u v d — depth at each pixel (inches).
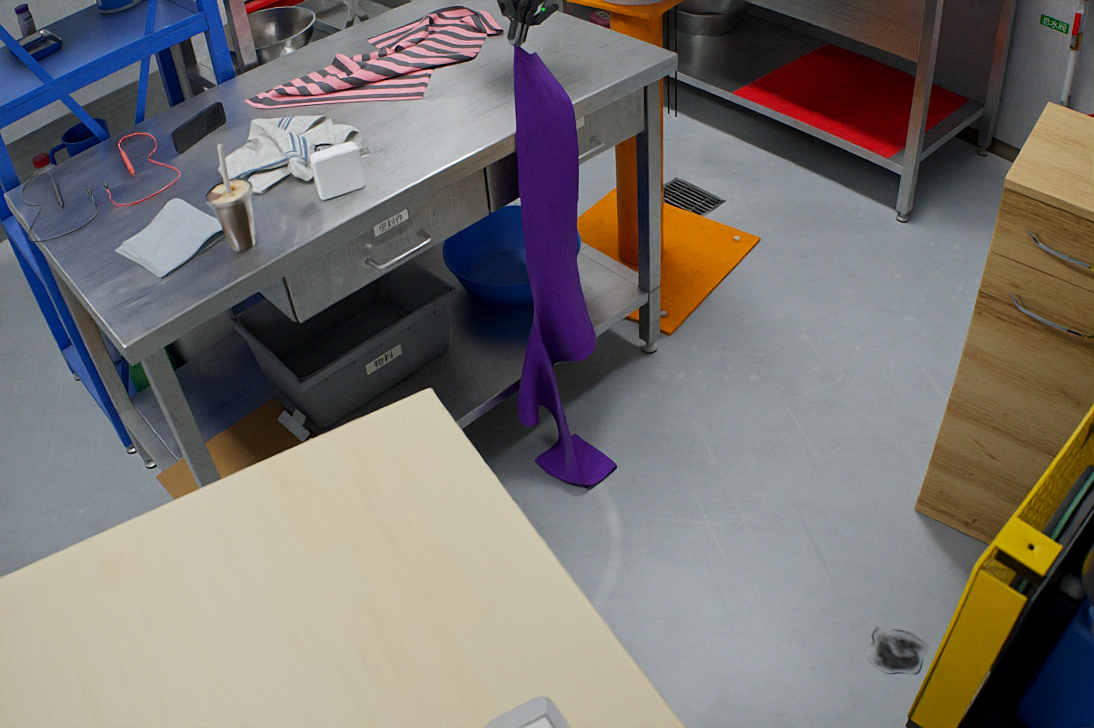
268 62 79.88
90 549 45.70
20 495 87.97
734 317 98.81
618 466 85.73
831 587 74.60
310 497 47.38
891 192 113.54
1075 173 56.32
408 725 38.10
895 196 112.88
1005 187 56.47
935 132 110.17
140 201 64.91
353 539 45.33
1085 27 100.25
